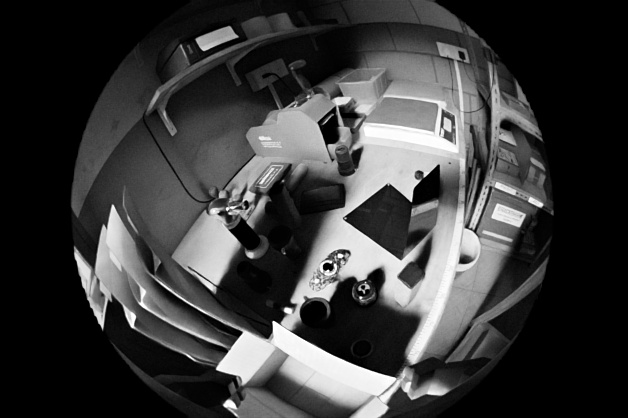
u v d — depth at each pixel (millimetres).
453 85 669
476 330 523
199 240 530
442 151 446
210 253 481
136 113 326
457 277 848
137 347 350
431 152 456
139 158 390
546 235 410
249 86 635
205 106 528
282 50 679
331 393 199
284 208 399
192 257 495
